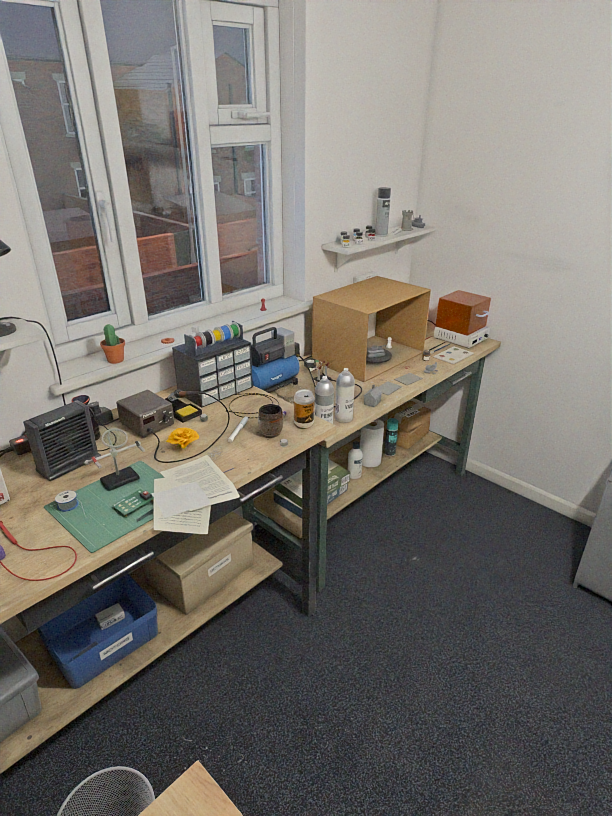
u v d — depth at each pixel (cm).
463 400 302.7
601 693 200.2
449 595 237.5
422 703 195.9
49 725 168.7
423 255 288.1
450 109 252.5
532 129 232.0
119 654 185.3
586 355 248.9
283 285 251.1
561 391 262.7
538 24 218.1
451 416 312.1
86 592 138.6
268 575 221.9
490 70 235.4
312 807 167.8
